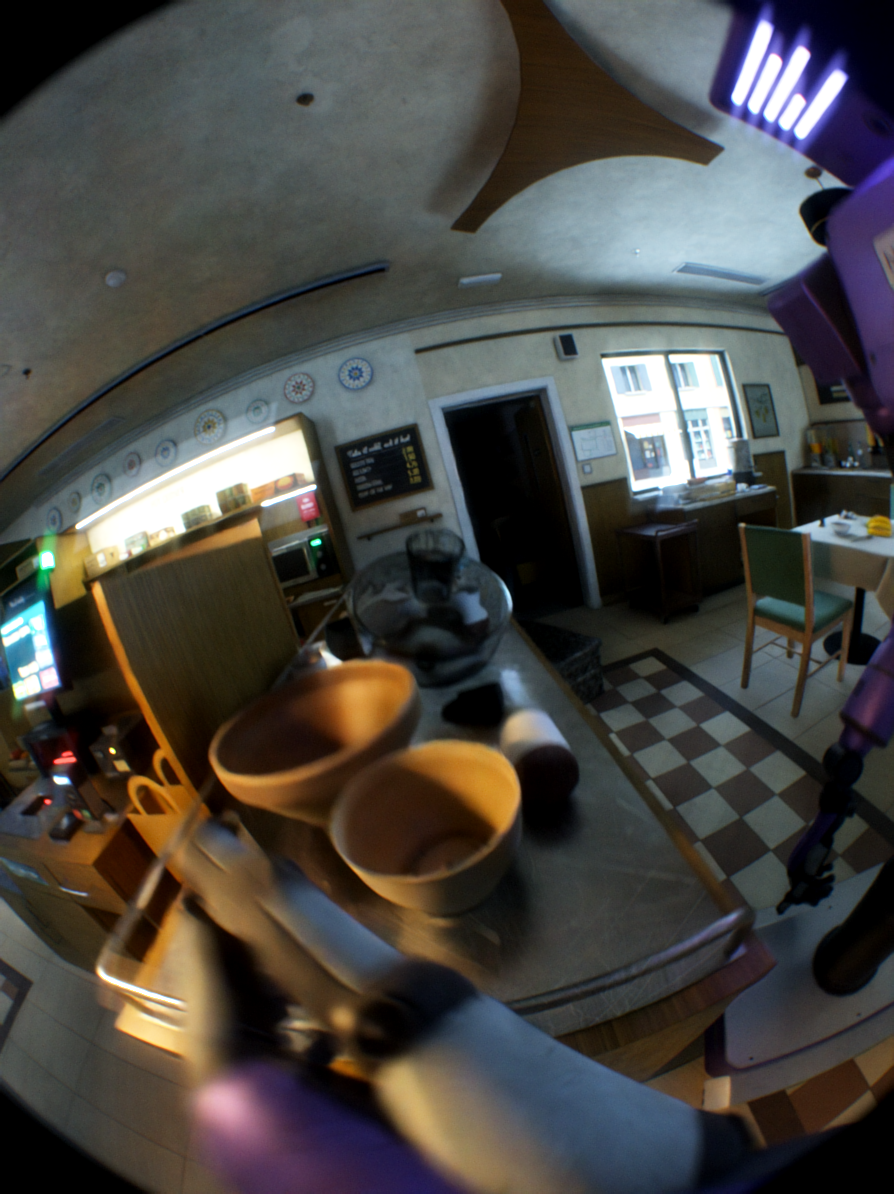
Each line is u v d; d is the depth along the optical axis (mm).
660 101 515
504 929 255
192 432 2893
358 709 583
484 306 2775
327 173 970
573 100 589
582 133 789
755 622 1670
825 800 499
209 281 1426
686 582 3044
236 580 765
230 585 734
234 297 1681
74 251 665
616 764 408
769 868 845
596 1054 131
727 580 2985
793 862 513
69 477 2770
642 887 251
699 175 982
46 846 500
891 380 223
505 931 253
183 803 718
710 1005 131
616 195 1321
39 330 930
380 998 57
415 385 2983
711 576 2961
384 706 560
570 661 2076
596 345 2972
